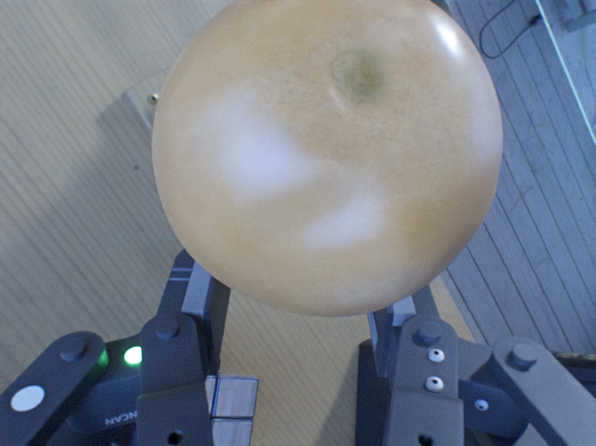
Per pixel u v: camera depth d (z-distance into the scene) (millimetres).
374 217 77
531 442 109
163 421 84
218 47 79
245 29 78
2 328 254
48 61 275
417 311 122
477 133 81
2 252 256
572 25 2023
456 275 1547
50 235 269
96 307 279
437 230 80
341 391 369
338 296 84
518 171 1777
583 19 1984
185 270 135
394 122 76
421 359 102
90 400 103
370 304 87
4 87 263
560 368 101
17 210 261
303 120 73
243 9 82
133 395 107
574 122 2024
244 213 77
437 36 82
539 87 1898
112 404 106
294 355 349
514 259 1722
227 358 321
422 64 79
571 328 1890
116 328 284
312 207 76
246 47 77
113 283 285
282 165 74
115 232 288
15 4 269
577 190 1995
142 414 85
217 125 76
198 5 329
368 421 358
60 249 271
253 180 75
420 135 77
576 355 263
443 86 79
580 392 96
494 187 89
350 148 74
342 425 367
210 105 77
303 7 80
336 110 75
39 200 268
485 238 1642
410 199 77
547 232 1850
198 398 88
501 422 107
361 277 80
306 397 352
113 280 285
